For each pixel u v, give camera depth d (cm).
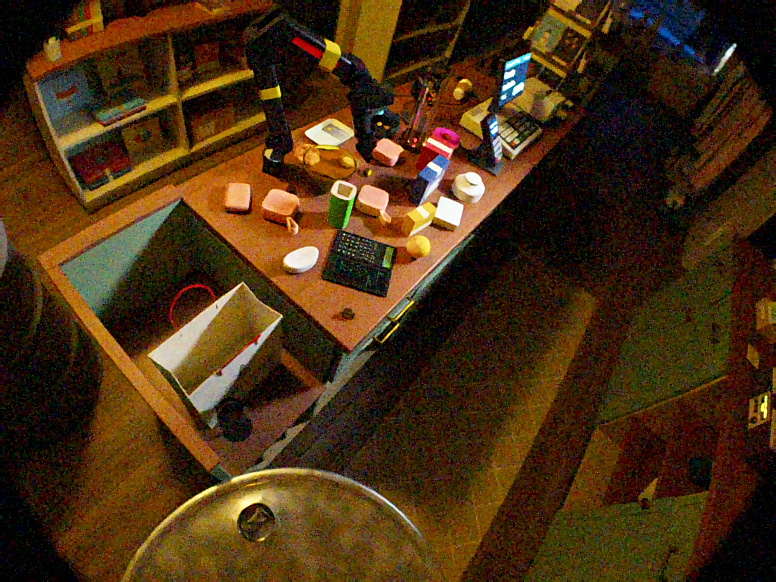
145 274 100.1
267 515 66.5
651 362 173.5
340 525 69.6
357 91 89.9
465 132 143.4
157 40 161.2
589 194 314.9
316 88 298.4
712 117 302.2
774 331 125.5
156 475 132.3
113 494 124.3
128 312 104.0
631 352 198.6
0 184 178.5
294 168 108.9
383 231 104.0
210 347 94.8
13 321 89.2
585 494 158.6
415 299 140.9
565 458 177.6
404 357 186.4
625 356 201.8
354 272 93.1
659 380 156.7
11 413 97.7
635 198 335.1
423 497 152.6
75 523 114.4
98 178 178.6
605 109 440.4
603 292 250.4
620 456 145.6
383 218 102.5
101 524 117.5
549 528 147.5
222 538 63.4
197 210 92.2
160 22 151.9
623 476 140.8
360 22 282.0
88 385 134.6
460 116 149.4
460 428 173.2
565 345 216.1
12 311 88.6
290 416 101.5
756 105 235.2
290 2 387.6
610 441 176.6
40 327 102.9
